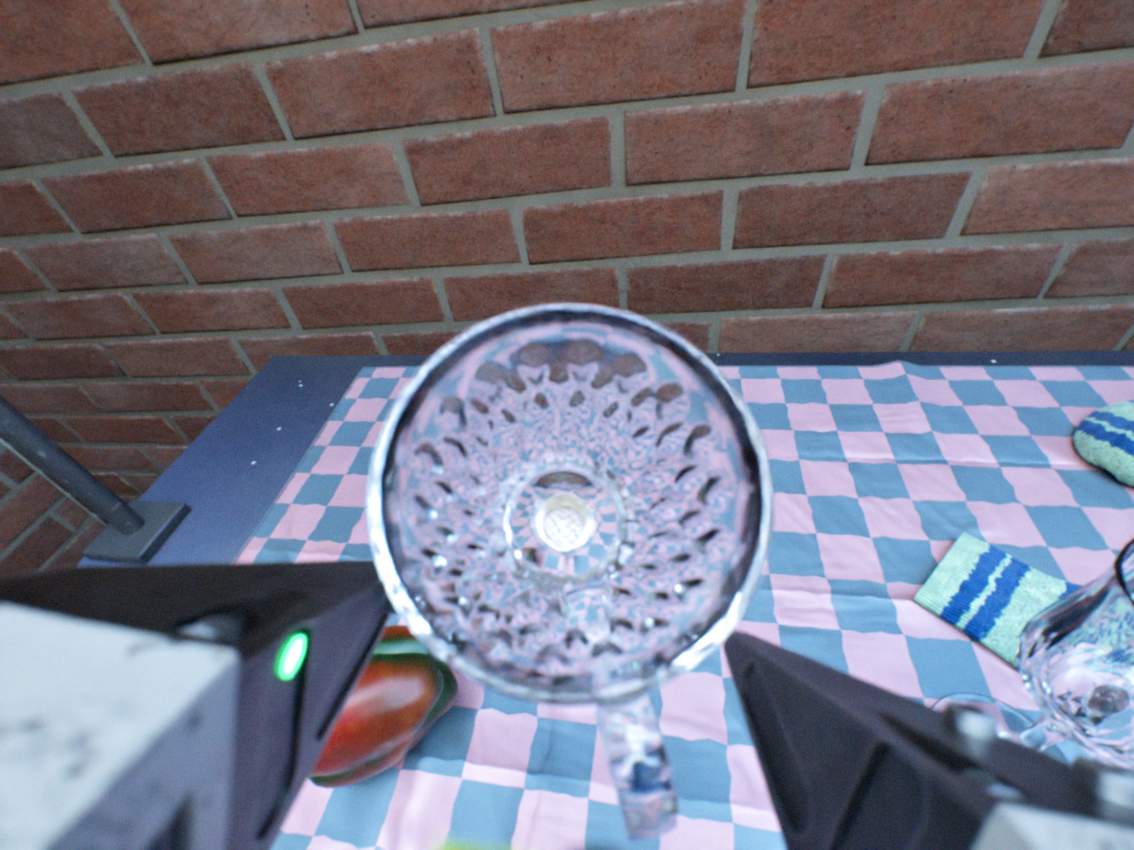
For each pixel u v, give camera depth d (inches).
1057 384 17.99
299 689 2.49
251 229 23.56
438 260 23.56
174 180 22.30
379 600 3.52
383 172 21.08
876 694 3.25
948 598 12.68
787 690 3.34
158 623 2.01
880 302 22.41
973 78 16.71
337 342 27.73
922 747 2.63
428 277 24.31
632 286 23.35
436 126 19.67
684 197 20.38
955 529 14.39
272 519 17.74
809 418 18.21
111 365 31.00
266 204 22.61
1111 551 13.41
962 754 2.49
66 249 25.51
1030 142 17.73
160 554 17.23
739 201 20.24
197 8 17.80
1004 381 18.40
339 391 22.93
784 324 23.73
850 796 2.59
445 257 23.41
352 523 17.18
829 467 16.51
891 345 23.87
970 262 20.77
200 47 18.62
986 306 22.12
